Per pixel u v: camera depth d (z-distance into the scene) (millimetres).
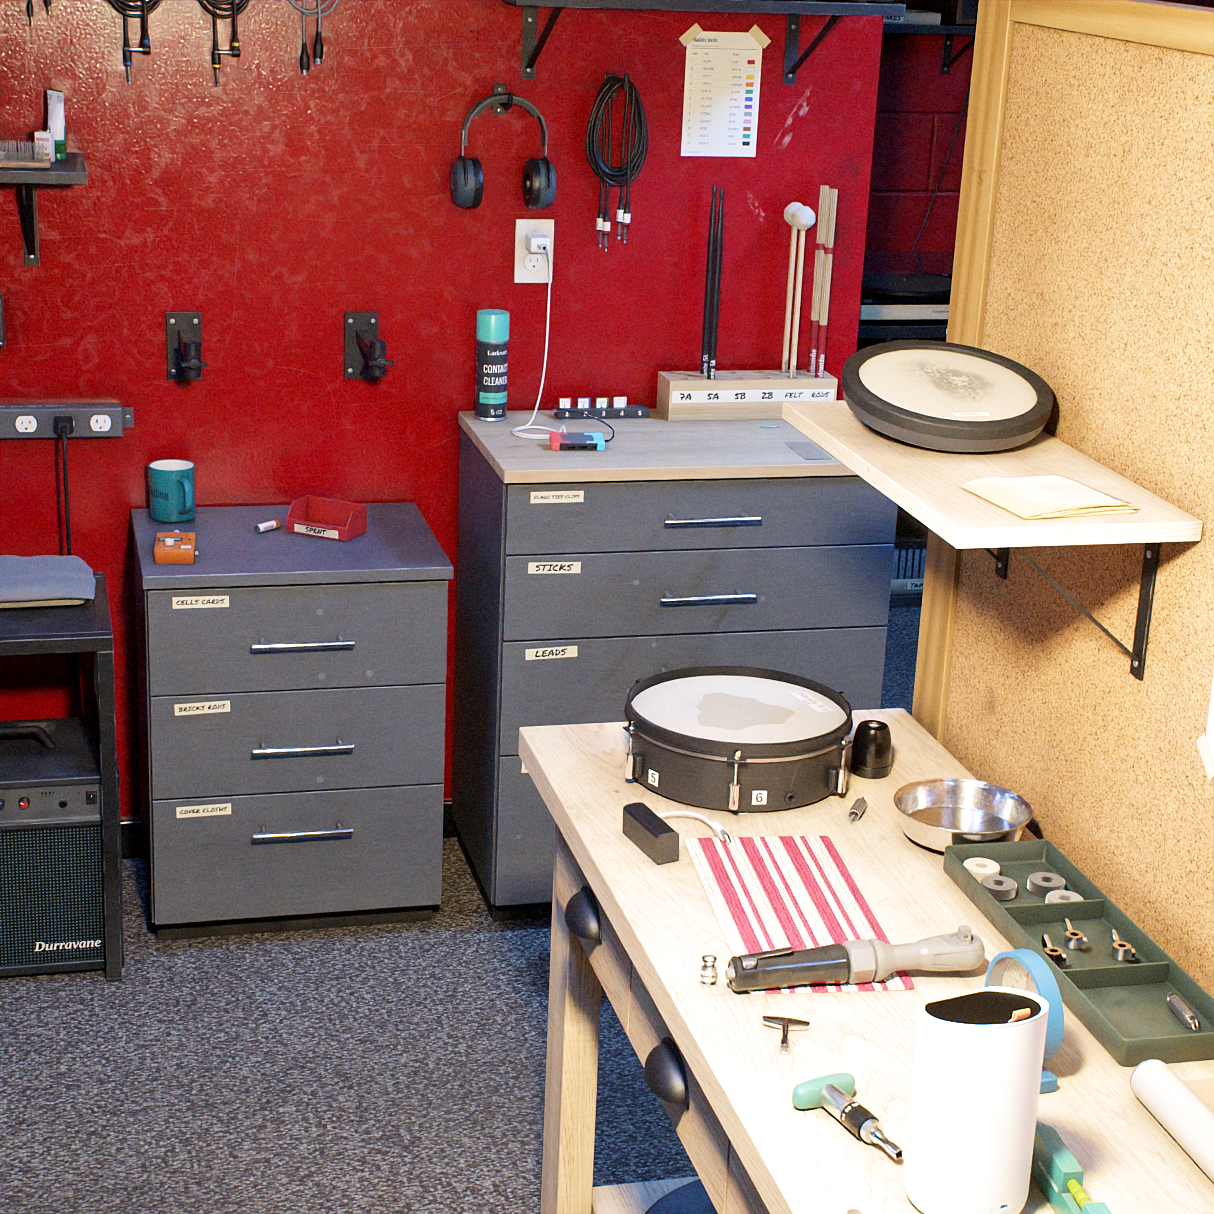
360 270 3967
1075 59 2368
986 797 2512
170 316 3907
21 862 3670
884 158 5927
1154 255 2216
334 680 3763
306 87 3845
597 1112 3416
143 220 3848
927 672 2802
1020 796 2482
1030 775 2537
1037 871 2389
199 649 3688
